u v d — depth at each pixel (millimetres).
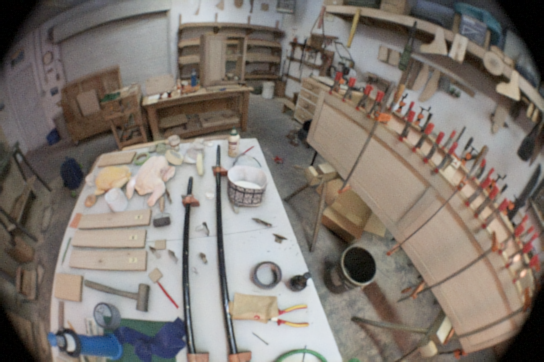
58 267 385
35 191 1171
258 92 4233
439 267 568
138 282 502
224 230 740
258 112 3431
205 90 2101
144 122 2259
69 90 1561
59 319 228
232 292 559
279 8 2550
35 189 1217
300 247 1507
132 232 624
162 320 430
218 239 672
